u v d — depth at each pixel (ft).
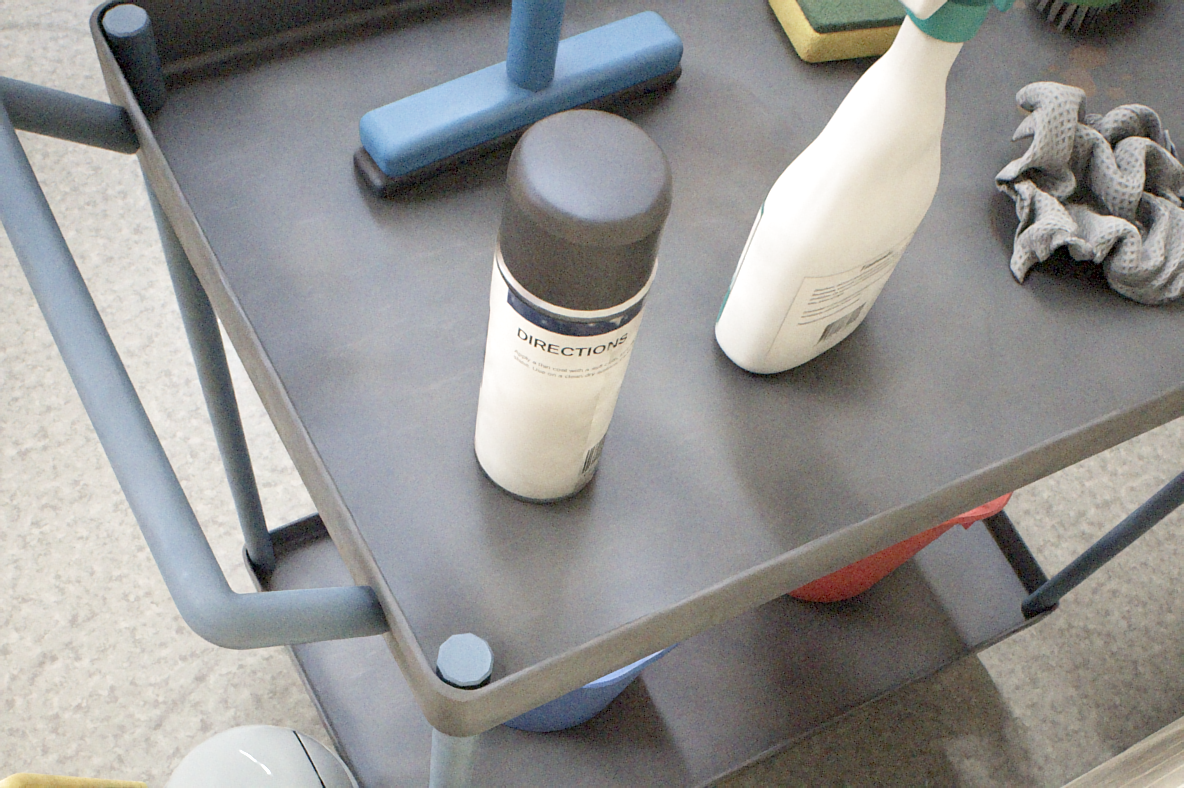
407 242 2.025
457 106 1.983
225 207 1.989
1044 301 2.221
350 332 1.956
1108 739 4.850
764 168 2.202
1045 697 4.855
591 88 2.076
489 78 2.013
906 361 2.123
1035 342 2.187
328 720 3.760
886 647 4.277
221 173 2.008
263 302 1.947
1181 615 5.087
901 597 4.346
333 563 4.028
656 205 1.325
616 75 2.086
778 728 4.119
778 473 2.010
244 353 1.830
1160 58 2.500
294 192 2.020
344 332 1.954
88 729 4.194
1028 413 2.136
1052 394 2.158
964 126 2.325
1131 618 5.038
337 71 2.112
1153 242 2.213
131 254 4.765
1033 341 2.187
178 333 4.694
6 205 1.599
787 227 1.723
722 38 2.287
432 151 1.984
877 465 2.047
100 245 4.755
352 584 4.018
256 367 1.779
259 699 4.326
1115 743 4.850
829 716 4.163
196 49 2.043
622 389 2.007
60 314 1.559
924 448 2.074
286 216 2.003
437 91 1.987
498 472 1.865
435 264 2.021
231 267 1.957
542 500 1.909
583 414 1.675
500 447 1.795
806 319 1.900
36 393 4.524
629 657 1.819
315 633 1.610
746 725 4.103
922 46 1.466
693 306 2.081
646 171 1.334
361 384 1.931
